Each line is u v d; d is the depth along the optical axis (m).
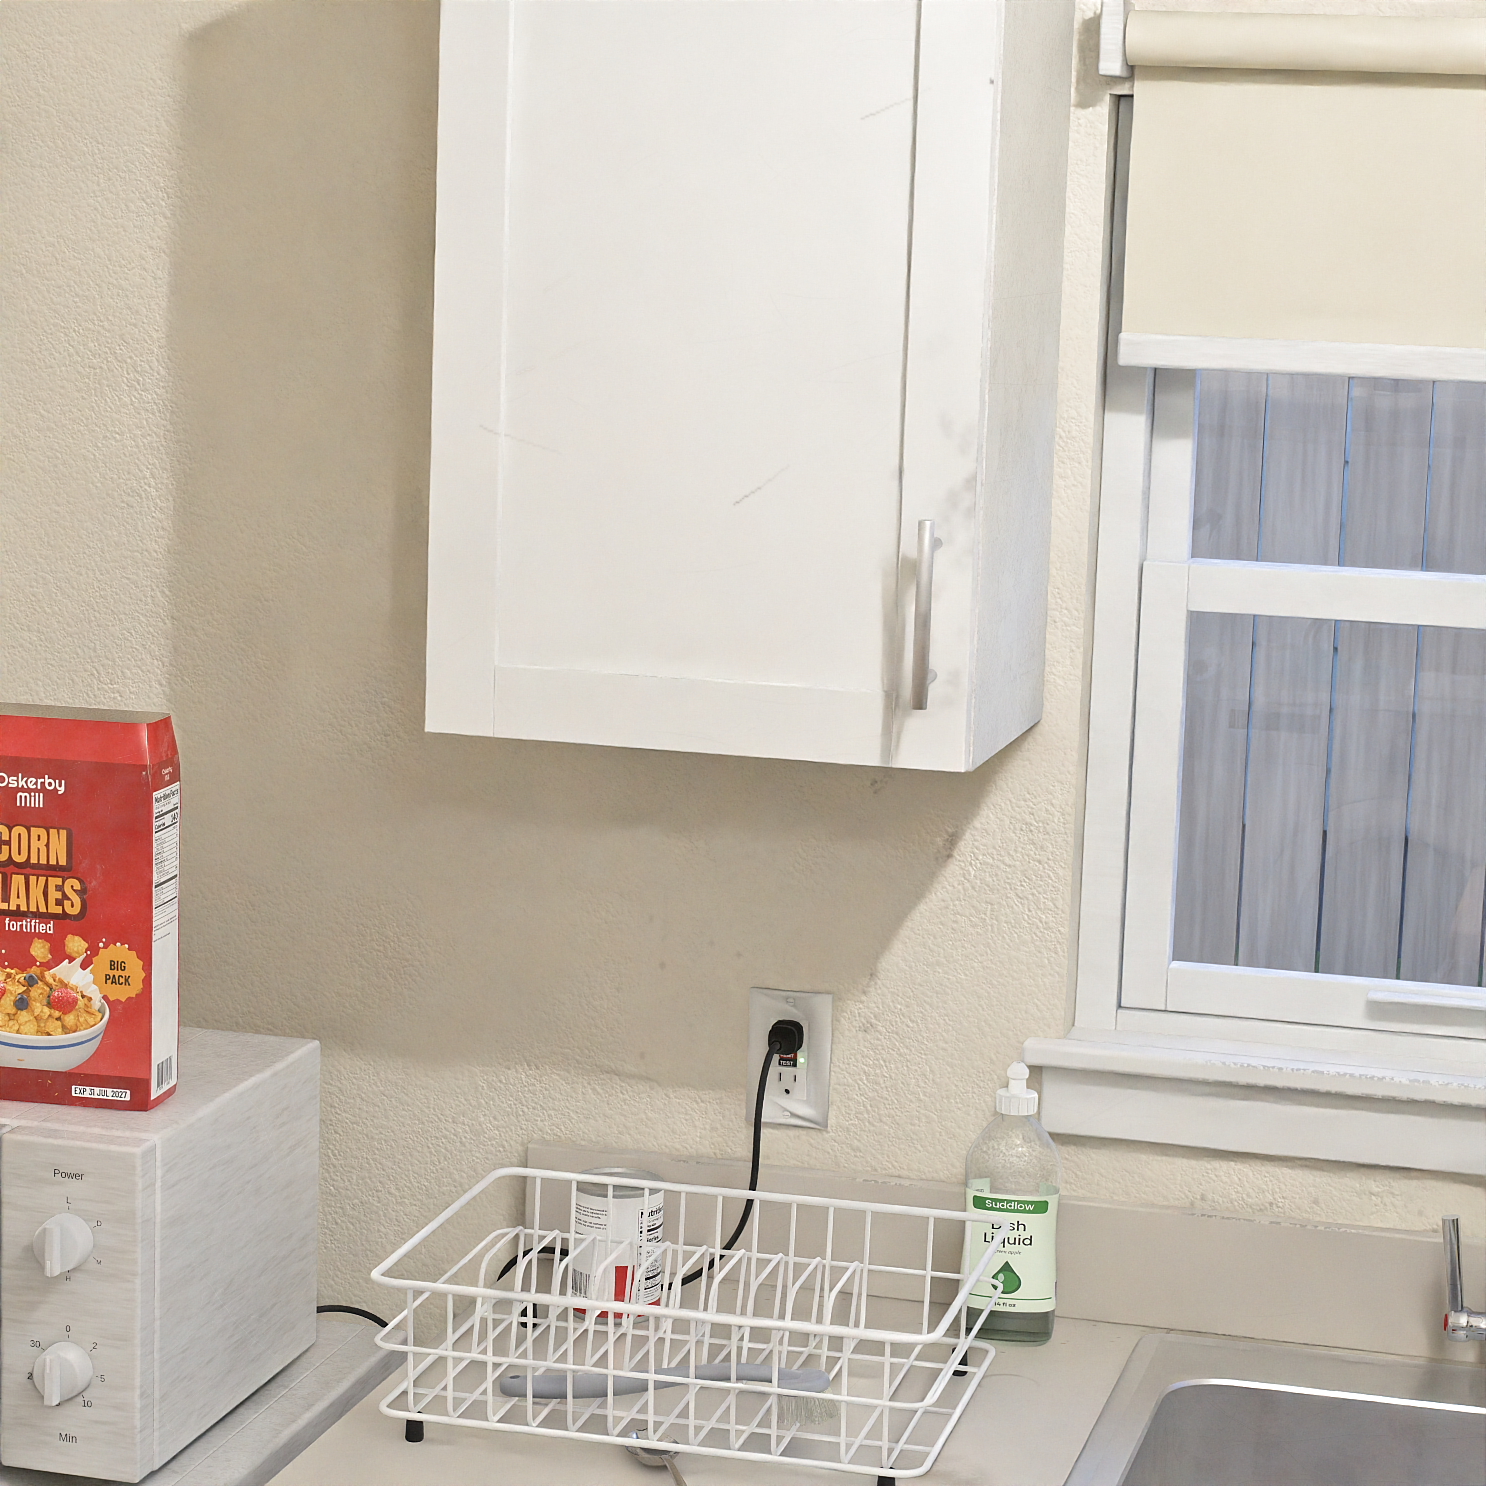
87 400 3.117
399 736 3.086
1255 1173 2.947
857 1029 3.017
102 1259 2.638
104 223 3.091
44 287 3.113
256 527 3.093
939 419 2.612
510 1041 3.098
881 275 2.617
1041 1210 2.881
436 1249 3.143
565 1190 3.073
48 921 2.701
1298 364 2.821
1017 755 2.950
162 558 3.119
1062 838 2.950
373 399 3.050
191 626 3.121
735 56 2.622
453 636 2.731
